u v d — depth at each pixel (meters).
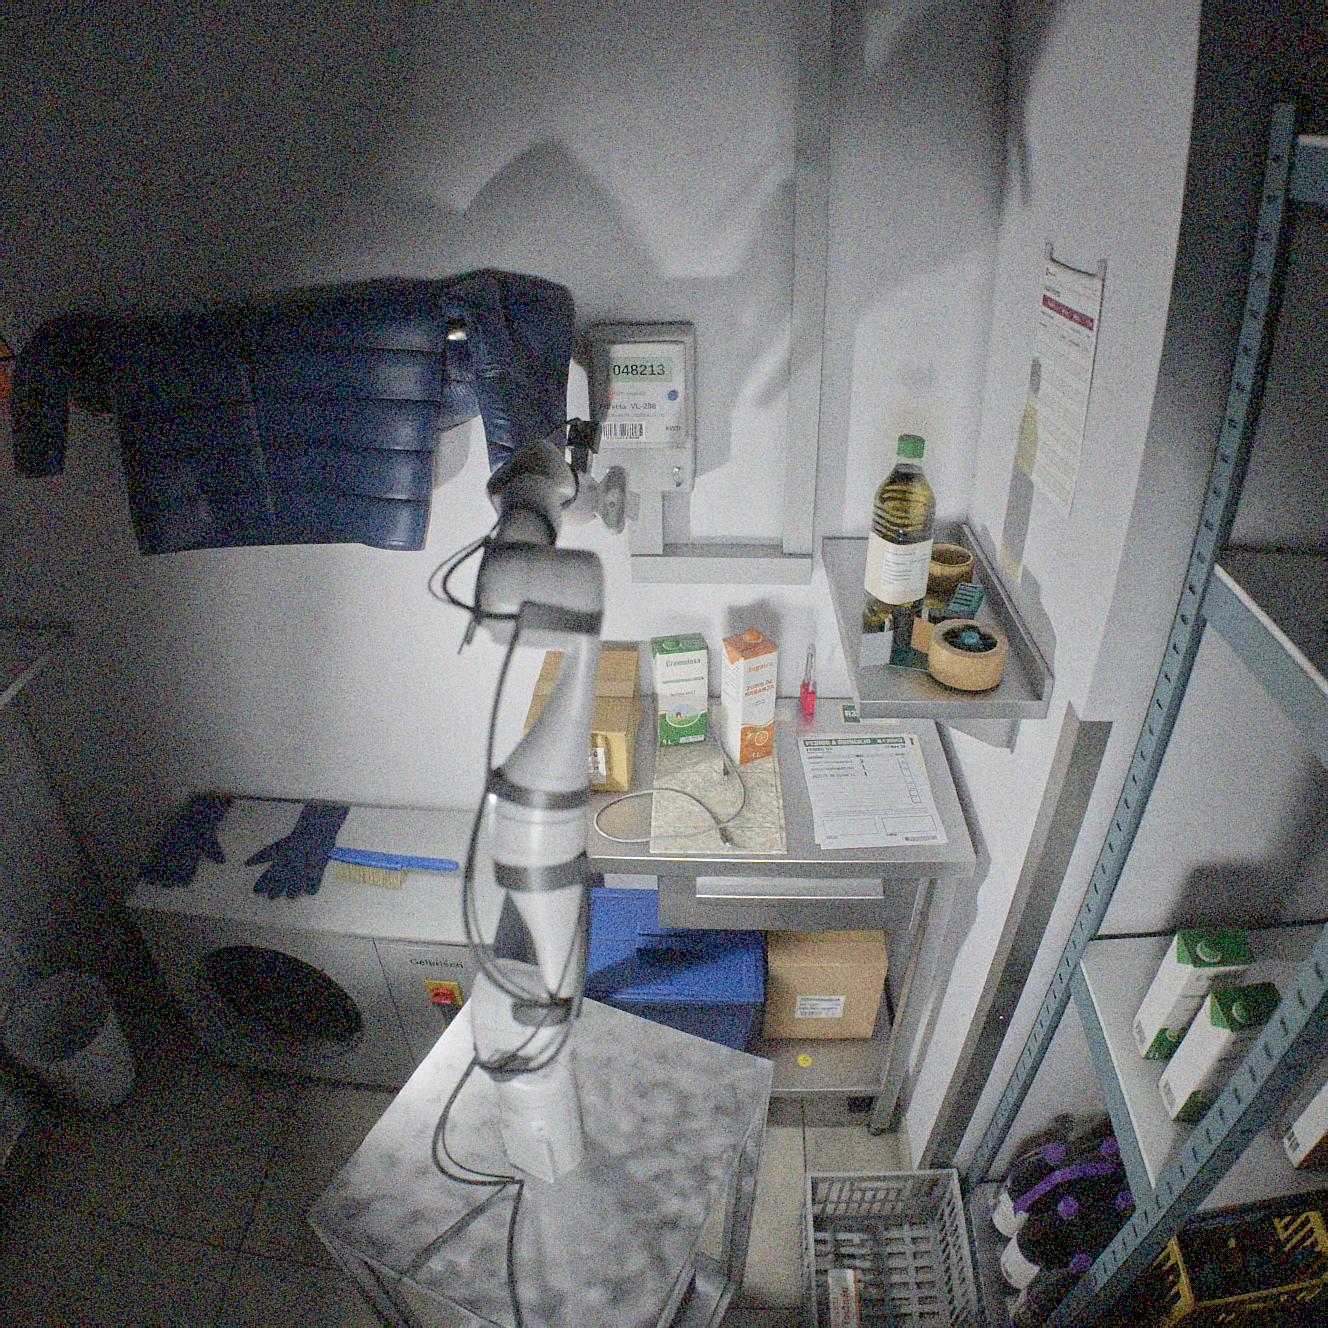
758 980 1.752
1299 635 0.749
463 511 1.639
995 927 1.347
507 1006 0.863
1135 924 1.233
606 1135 1.064
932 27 1.168
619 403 1.432
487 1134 1.064
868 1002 1.827
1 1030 1.771
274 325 1.336
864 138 1.267
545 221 1.367
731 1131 1.064
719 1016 1.761
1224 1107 0.768
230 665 1.851
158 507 1.443
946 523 1.590
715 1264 1.515
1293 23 0.635
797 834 1.456
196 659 1.849
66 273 1.424
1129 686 1.023
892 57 1.198
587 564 0.797
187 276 1.428
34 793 2.019
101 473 1.633
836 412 1.501
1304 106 0.661
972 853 1.400
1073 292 1.027
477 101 1.271
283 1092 1.985
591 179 1.329
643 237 1.372
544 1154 0.969
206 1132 1.873
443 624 1.765
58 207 1.359
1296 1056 0.682
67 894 2.130
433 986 1.737
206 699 1.903
